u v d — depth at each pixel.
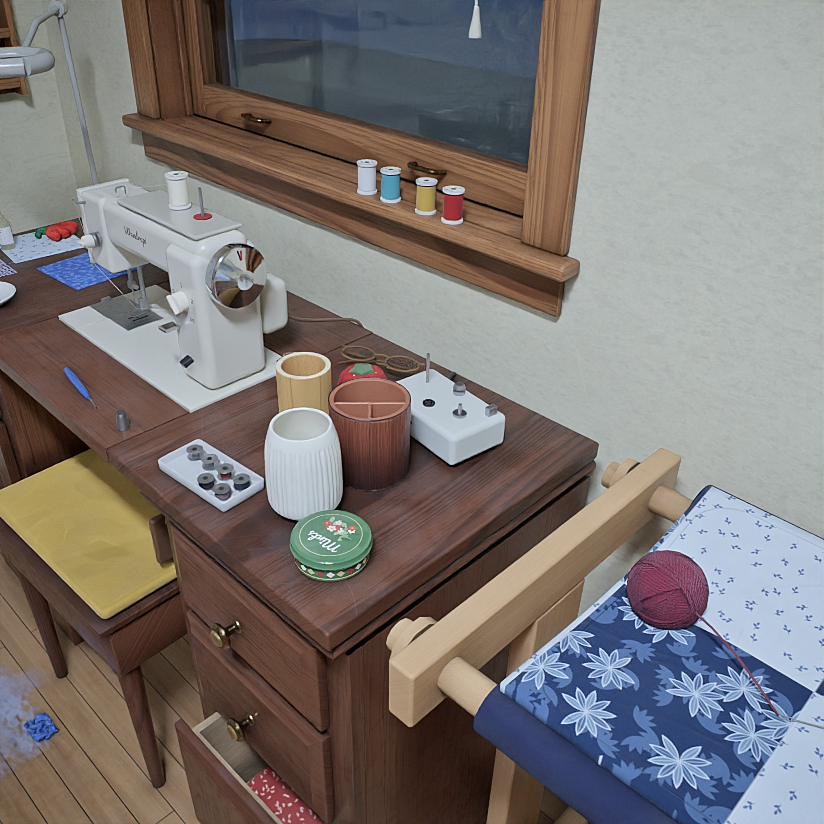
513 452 1.019
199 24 1.487
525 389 1.157
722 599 0.766
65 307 1.339
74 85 1.526
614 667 0.700
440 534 0.887
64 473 1.435
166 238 1.058
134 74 1.546
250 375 1.161
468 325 1.189
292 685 0.895
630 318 0.987
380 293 1.302
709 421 0.963
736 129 0.810
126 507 1.361
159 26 1.482
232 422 1.062
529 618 0.814
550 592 0.827
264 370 1.174
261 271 1.055
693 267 0.902
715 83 0.807
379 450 0.916
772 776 0.609
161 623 1.258
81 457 1.476
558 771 0.632
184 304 1.053
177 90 1.559
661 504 0.927
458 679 0.706
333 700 0.881
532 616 0.817
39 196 1.903
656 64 0.843
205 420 1.065
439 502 0.933
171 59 1.525
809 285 0.818
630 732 0.640
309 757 0.945
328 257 1.362
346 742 0.900
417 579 0.842
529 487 0.960
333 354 1.222
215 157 1.414
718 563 0.805
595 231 0.974
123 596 1.192
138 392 1.120
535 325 1.098
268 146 1.408
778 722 0.651
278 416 0.878
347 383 0.958
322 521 0.855
